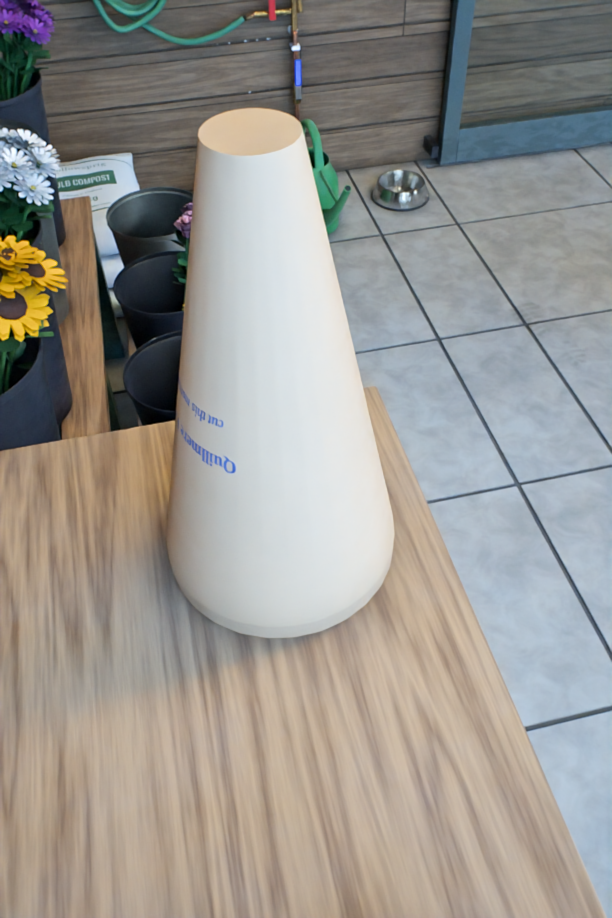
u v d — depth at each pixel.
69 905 0.427
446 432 1.846
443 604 0.551
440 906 0.424
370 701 0.503
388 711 0.499
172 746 0.486
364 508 0.502
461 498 1.710
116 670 0.521
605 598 1.533
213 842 0.448
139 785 0.470
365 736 0.488
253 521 0.470
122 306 1.466
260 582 0.500
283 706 0.502
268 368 0.407
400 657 0.524
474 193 2.586
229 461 0.447
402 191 2.585
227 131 0.359
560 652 1.456
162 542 0.592
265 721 0.496
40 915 0.424
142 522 0.605
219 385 0.420
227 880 0.434
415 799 0.462
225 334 0.399
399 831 0.450
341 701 0.504
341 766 0.476
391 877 0.434
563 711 1.379
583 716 1.378
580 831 1.244
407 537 0.591
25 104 1.402
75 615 0.550
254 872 0.437
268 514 0.466
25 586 0.568
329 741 0.486
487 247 2.369
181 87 2.376
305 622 0.525
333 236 2.424
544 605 1.525
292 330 0.398
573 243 2.375
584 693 1.401
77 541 0.594
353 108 2.547
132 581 0.569
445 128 2.598
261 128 0.361
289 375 0.412
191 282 0.402
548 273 2.272
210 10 2.241
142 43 2.263
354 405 0.459
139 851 0.445
